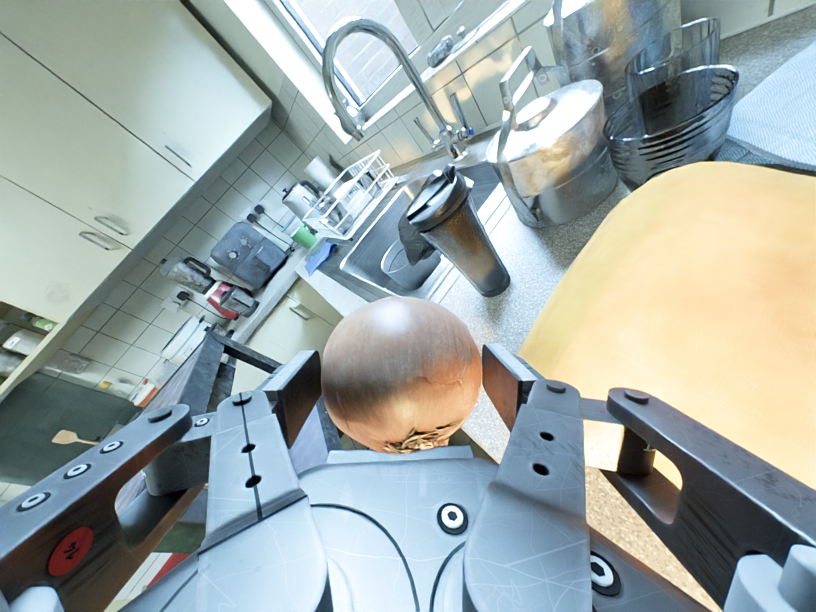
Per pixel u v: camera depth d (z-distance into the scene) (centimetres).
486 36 50.9
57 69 89.6
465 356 10.1
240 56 114.7
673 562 14.3
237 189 149.8
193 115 110.2
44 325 107.9
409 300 11.1
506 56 51.6
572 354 17.1
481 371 10.9
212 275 154.1
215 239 150.5
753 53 29.6
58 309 104.4
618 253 18.2
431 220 24.9
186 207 135.1
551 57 47.3
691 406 13.6
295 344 132.3
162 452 6.4
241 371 122.4
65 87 91.5
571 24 29.7
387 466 5.1
